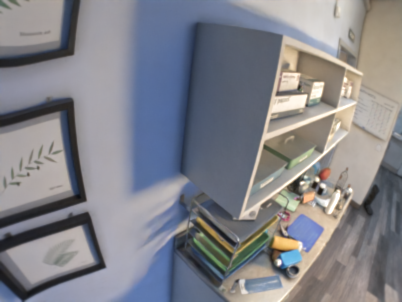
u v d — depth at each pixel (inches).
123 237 33.96
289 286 37.64
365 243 89.97
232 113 25.87
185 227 44.92
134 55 23.32
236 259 39.42
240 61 23.31
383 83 89.73
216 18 28.27
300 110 32.65
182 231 44.84
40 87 17.14
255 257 44.73
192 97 30.48
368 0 75.85
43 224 22.46
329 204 57.99
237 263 37.79
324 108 40.36
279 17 37.09
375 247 86.72
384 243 88.92
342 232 99.04
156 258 42.93
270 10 34.61
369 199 113.82
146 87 26.24
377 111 96.57
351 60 95.91
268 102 21.98
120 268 36.59
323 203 62.78
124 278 38.67
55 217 23.68
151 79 26.22
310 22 45.85
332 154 125.58
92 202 27.32
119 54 22.04
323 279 73.27
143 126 28.36
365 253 83.71
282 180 36.89
